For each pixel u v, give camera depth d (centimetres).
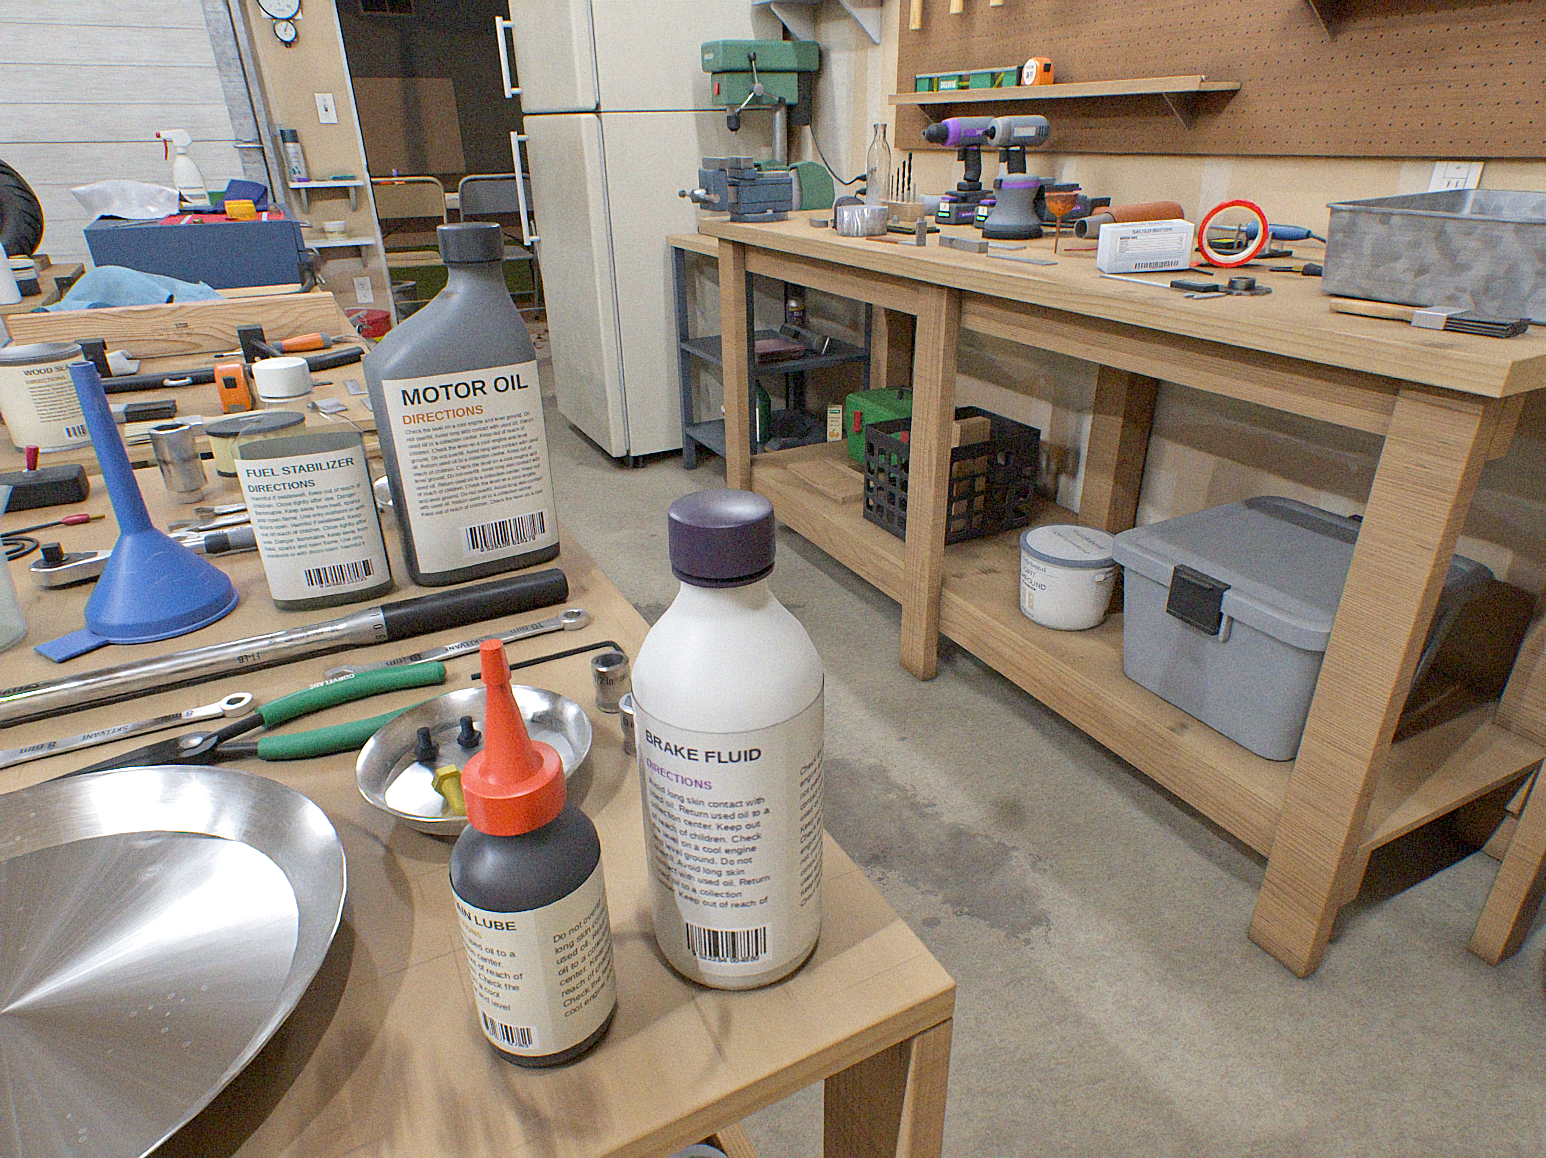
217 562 69.4
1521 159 144.2
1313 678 137.9
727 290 257.4
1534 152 140.8
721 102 290.2
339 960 36.0
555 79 303.6
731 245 249.4
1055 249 174.5
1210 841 164.4
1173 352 138.5
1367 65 158.0
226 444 85.2
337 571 61.4
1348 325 111.6
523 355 61.9
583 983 30.6
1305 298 127.9
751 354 282.6
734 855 31.1
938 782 180.1
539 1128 29.9
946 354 180.6
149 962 34.8
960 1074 125.5
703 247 288.7
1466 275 113.2
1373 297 123.2
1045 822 169.4
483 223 60.4
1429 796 139.3
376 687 52.3
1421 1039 129.4
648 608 247.0
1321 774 127.7
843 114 295.0
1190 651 153.9
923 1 249.0
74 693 51.3
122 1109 29.7
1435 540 108.4
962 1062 127.0
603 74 288.7
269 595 64.3
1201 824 168.3
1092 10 203.1
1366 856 132.0
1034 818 170.4
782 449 307.7
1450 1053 127.5
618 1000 34.1
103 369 161.5
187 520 75.6
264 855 39.7
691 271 324.6
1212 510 170.8
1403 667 115.7
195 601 59.9
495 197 549.6
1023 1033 130.8
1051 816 170.8
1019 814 171.5
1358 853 130.4
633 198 306.5
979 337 260.5
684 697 29.2
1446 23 147.2
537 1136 29.6
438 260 555.3
